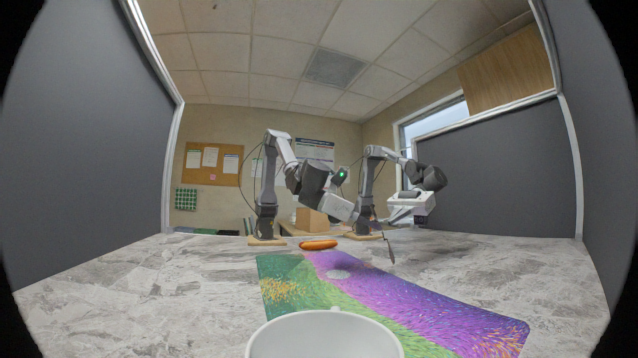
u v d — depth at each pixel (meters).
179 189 2.175
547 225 0.365
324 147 3.021
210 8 0.908
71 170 0.157
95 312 0.089
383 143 2.706
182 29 1.033
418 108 1.947
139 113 0.402
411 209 0.444
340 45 1.454
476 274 0.296
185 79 1.767
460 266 0.365
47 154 0.090
